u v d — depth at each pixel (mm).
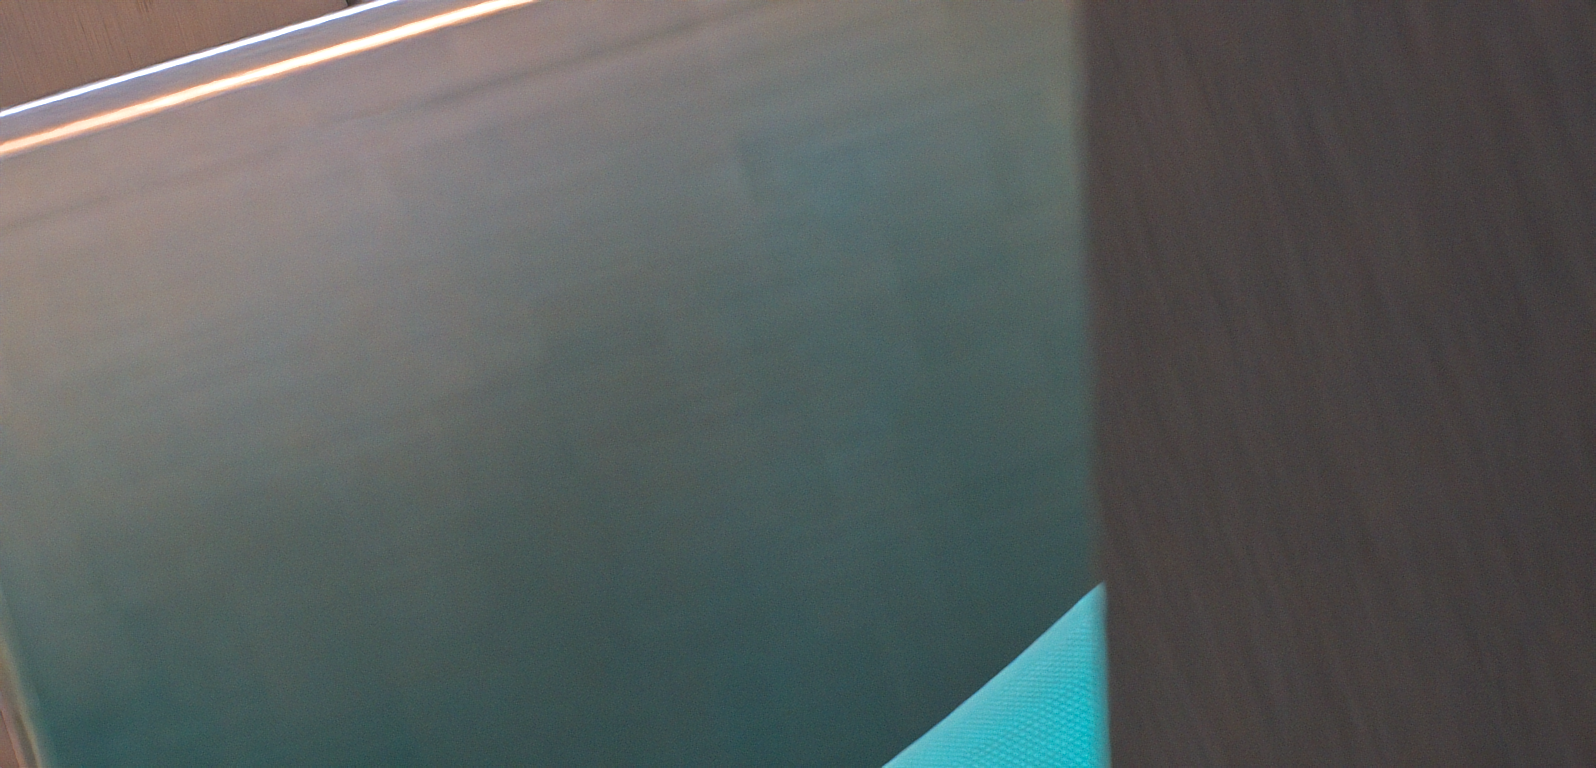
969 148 920
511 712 925
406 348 910
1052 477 934
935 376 927
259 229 902
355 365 909
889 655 935
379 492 914
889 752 938
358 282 906
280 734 919
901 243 921
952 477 931
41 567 906
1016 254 925
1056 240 926
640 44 907
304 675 918
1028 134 922
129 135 895
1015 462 932
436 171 905
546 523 920
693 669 929
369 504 914
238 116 897
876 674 935
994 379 929
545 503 919
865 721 937
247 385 906
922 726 939
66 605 908
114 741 914
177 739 916
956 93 918
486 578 920
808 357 922
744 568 927
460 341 911
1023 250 925
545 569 921
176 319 902
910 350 925
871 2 912
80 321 899
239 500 910
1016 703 556
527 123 906
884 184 919
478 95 904
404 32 900
